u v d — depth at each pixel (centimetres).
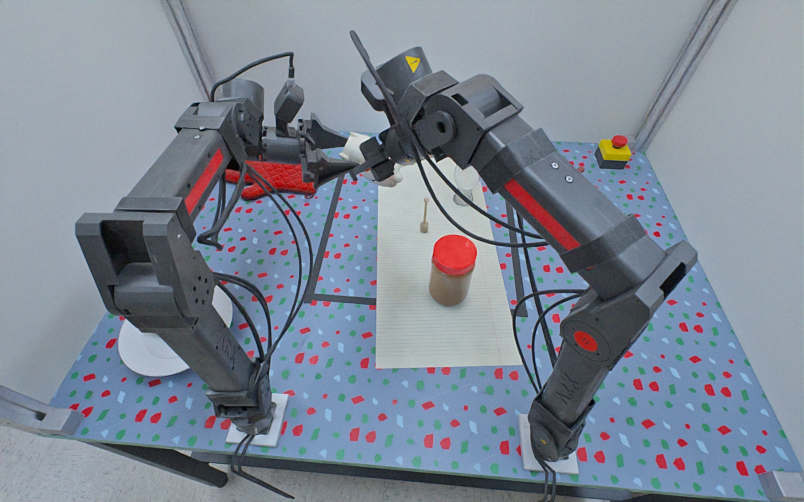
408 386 72.3
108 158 80.4
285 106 55.5
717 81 87.8
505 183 36.2
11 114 61.2
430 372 73.9
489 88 37.1
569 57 99.0
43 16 65.3
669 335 78.5
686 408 69.6
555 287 85.8
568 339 39.1
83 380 73.2
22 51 62.3
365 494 129.3
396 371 74.1
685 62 93.9
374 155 54.0
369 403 70.4
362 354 76.2
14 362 64.0
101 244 35.2
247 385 57.6
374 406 70.0
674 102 102.0
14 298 63.4
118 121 82.4
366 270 88.8
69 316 73.7
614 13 90.4
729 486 62.1
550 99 108.3
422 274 88.0
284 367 74.6
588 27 93.2
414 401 70.6
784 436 66.7
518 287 85.8
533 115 112.6
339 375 73.6
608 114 110.5
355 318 81.2
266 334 79.0
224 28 100.4
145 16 88.3
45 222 67.8
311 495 129.2
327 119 119.3
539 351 76.5
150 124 92.0
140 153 89.4
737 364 74.7
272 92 113.6
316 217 99.3
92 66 75.3
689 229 93.9
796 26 69.5
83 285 76.3
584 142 118.4
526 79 104.4
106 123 79.4
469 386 72.2
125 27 82.8
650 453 65.1
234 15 97.6
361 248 92.9
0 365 61.9
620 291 32.8
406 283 86.5
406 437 66.8
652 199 102.9
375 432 67.3
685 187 96.3
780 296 69.3
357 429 67.6
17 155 62.5
